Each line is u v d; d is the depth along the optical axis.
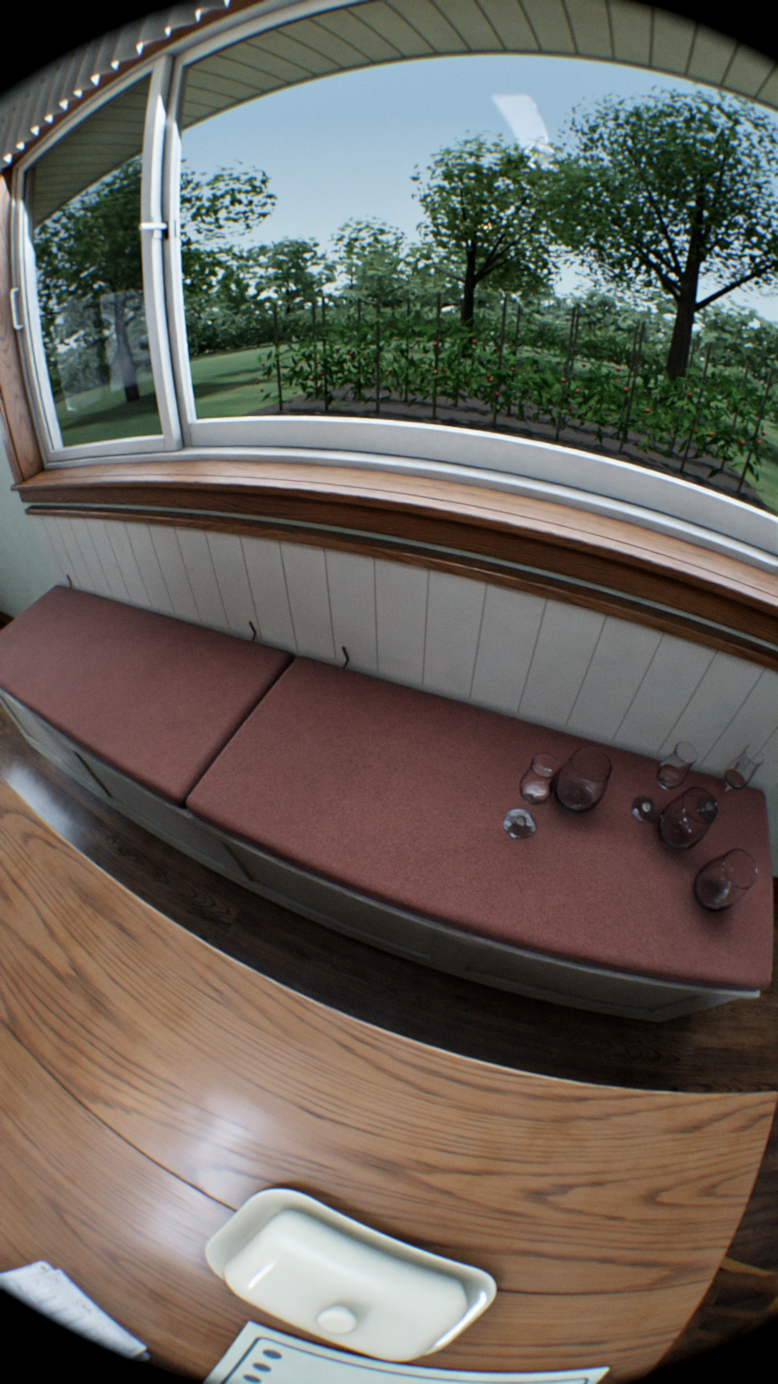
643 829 0.716
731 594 0.554
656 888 0.636
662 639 0.667
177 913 0.988
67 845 0.349
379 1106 0.227
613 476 0.665
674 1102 0.209
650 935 0.580
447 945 0.751
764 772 0.745
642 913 0.608
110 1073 0.210
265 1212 0.148
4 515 1.184
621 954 0.564
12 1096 0.160
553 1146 0.199
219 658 0.994
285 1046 0.256
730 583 0.558
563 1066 0.756
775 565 0.593
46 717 0.854
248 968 0.297
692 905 0.608
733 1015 0.775
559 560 0.662
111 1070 0.213
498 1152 0.199
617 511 0.665
